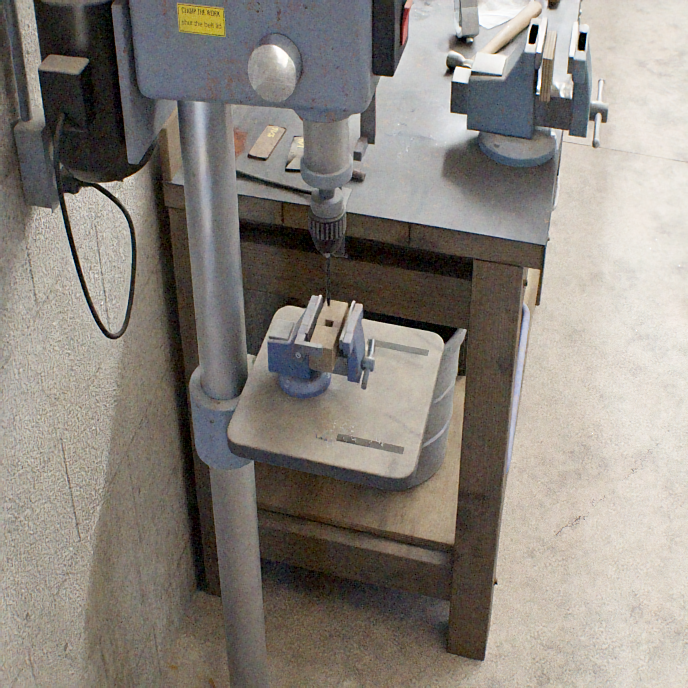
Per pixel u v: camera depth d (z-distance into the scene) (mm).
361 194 1887
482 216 1837
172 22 1258
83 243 1702
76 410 1750
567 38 2310
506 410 1975
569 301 3206
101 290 1790
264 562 2535
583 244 3406
